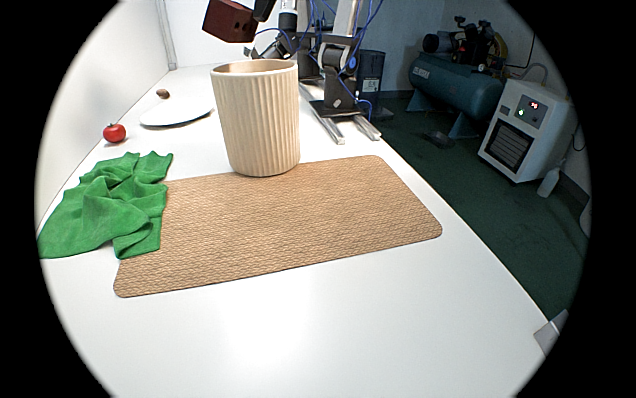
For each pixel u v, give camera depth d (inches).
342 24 21.89
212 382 8.18
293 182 17.54
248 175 17.96
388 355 9.02
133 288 10.85
